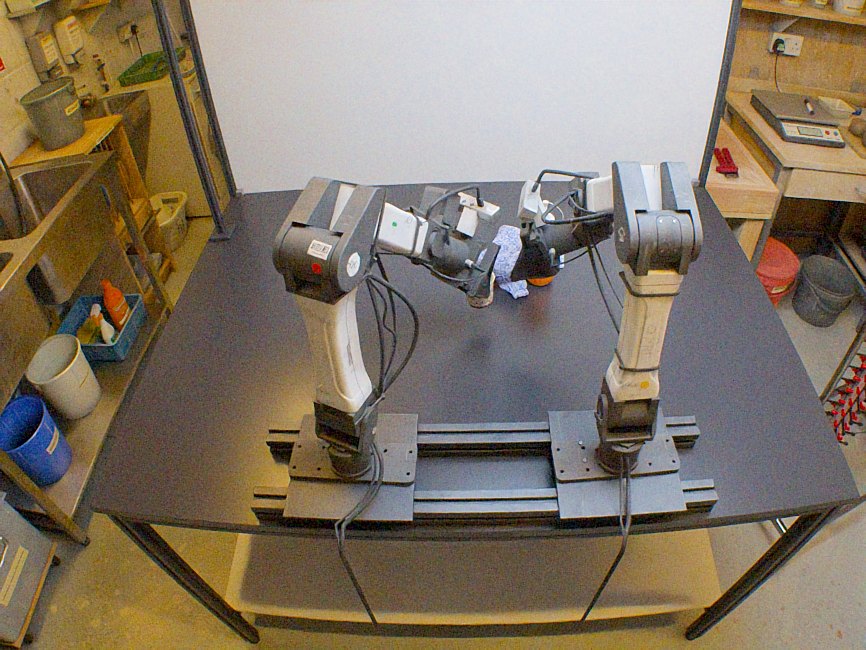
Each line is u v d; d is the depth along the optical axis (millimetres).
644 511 789
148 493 901
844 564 1509
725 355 1053
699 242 613
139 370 2340
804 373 1002
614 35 1240
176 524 907
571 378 1040
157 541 1034
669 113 1373
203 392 1062
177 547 1741
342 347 702
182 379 1089
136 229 2150
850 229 2529
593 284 1223
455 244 951
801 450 880
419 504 833
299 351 1128
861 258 2356
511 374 1056
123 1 2694
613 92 1346
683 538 1447
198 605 1593
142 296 2512
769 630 1405
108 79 2728
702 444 914
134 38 2929
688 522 819
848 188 1708
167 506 883
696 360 1050
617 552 1441
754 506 817
